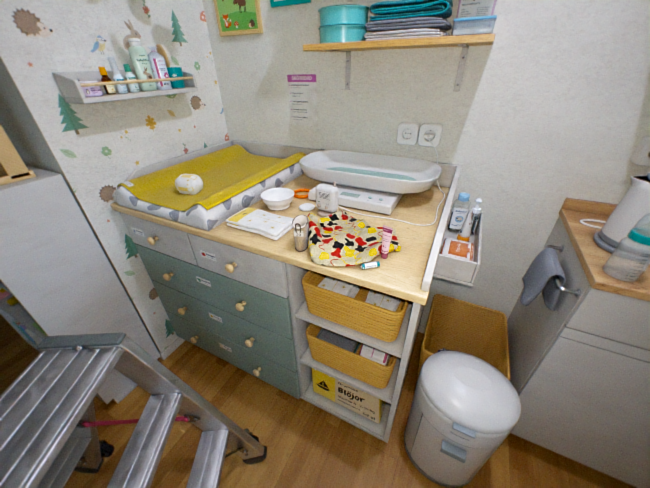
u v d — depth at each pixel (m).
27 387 0.619
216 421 0.927
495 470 1.082
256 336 1.110
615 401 0.831
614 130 0.864
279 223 0.862
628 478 0.947
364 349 1.000
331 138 1.300
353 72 1.118
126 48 1.039
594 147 0.904
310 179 1.271
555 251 0.903
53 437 0.534
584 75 0.835
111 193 1.107
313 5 1.066
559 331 0.816
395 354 0.815
